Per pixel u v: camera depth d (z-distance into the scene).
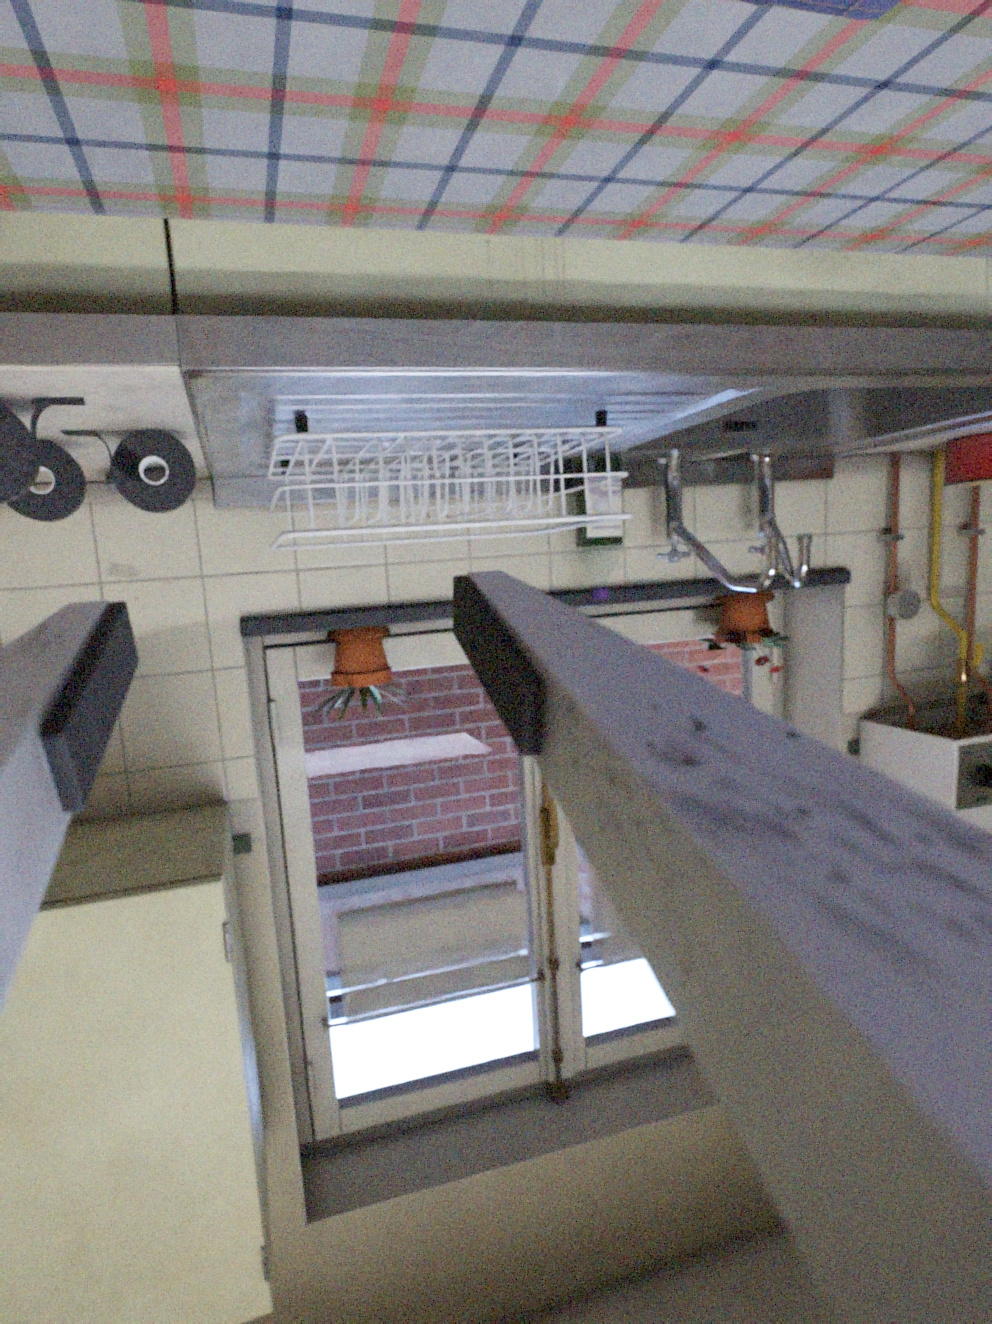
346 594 1.191
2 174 0.404
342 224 0.489
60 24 0.301
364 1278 1.366
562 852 1.521
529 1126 1.514
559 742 0.067
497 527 1.244
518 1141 1.476
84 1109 0.862
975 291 0.755
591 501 1.185
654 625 1.525
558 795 0.069
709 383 0.717
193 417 0.712
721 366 0.663
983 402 1.034
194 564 1.124
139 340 0.536
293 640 1.343
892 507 1.427
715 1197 1.567
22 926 0.055
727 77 0.365
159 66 0.329
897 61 0.362
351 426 0.831
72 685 0.069
